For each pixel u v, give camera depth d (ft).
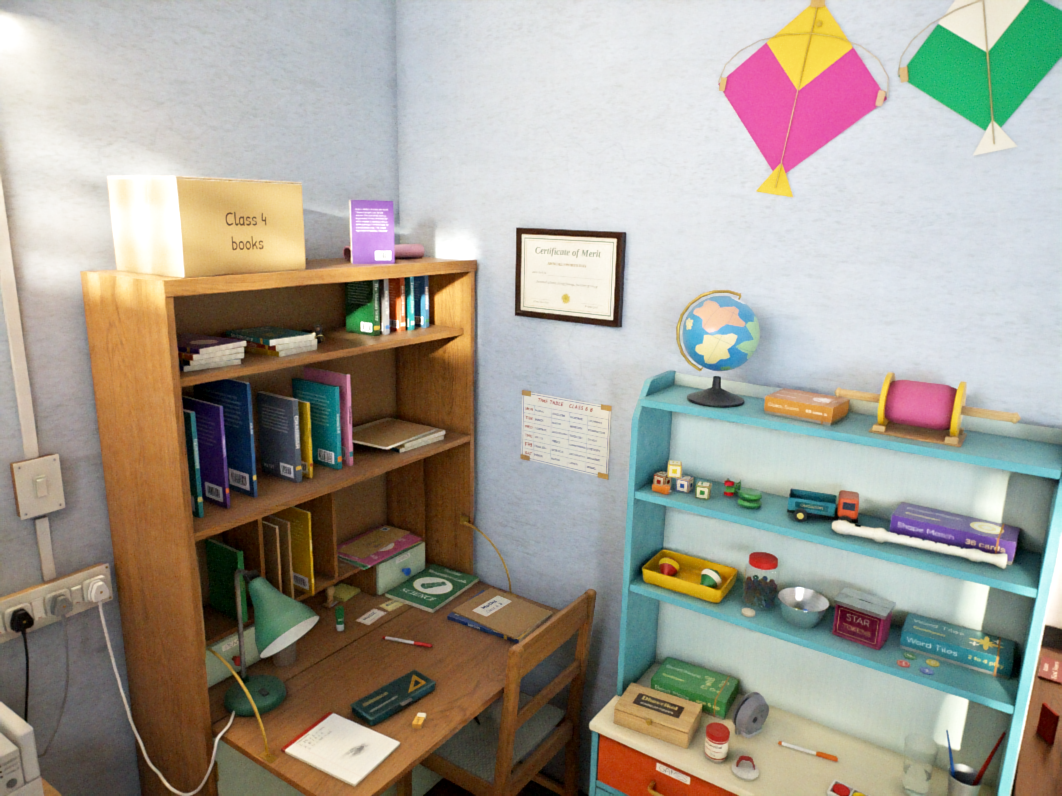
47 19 5.092
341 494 7.860
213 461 5.793
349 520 8.011
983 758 5.701
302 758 5.429
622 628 6.522
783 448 6.117
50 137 5.214
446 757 6.922
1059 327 5.000
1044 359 5.079
